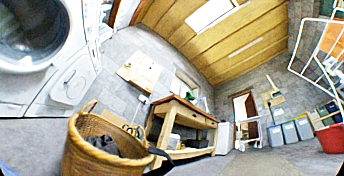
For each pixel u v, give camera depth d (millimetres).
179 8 1407
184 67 2335
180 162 649
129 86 1103
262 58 1361
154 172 159
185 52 2561
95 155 50
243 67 2092
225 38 1626
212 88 3355
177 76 2307
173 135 741
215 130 1277
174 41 2331
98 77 785
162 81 1578
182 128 1409
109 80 904
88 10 128
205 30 1657
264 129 697
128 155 270
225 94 2713
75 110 392
